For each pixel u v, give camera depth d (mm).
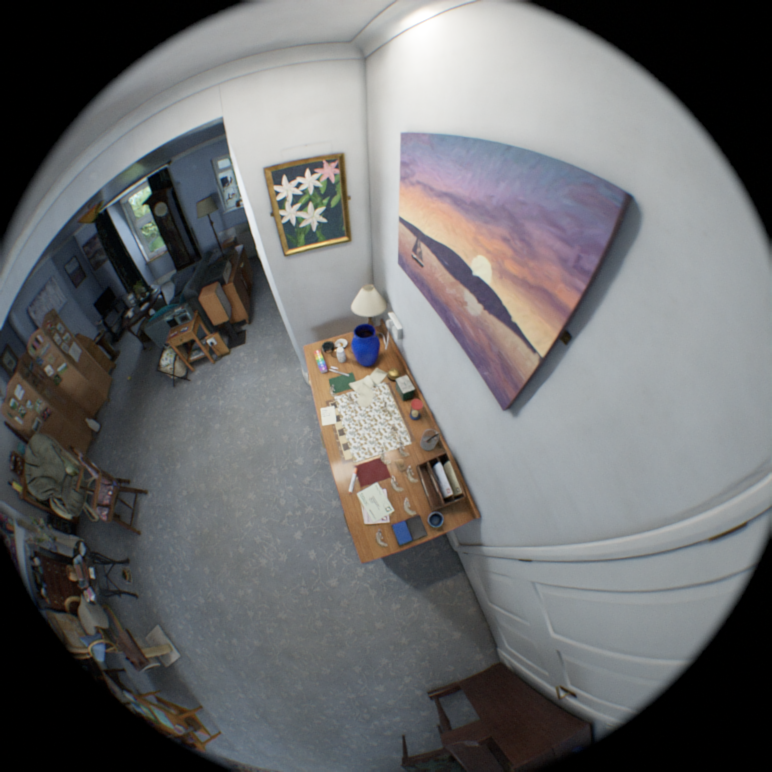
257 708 618
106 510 1104
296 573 1472
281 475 1904
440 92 341
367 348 1423
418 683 945
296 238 1237
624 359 286
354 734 561
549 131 209
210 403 2281
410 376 1462
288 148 795
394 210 949
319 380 1524
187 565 1366
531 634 654
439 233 666
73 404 1709
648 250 179
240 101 468
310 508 1764
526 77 144
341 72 496
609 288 275
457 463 1162
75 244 1495
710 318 113
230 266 2456
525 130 249
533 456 595
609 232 217
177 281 2753
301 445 2057
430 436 1308
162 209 2183
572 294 335
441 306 825
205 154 2114
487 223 464
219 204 2994
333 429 1343
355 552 1586
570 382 423
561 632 461
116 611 750
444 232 639
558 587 524
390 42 270
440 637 1189
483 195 430
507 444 711
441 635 1198
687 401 176
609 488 349
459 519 1073
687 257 119
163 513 1593
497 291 530
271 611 1270
